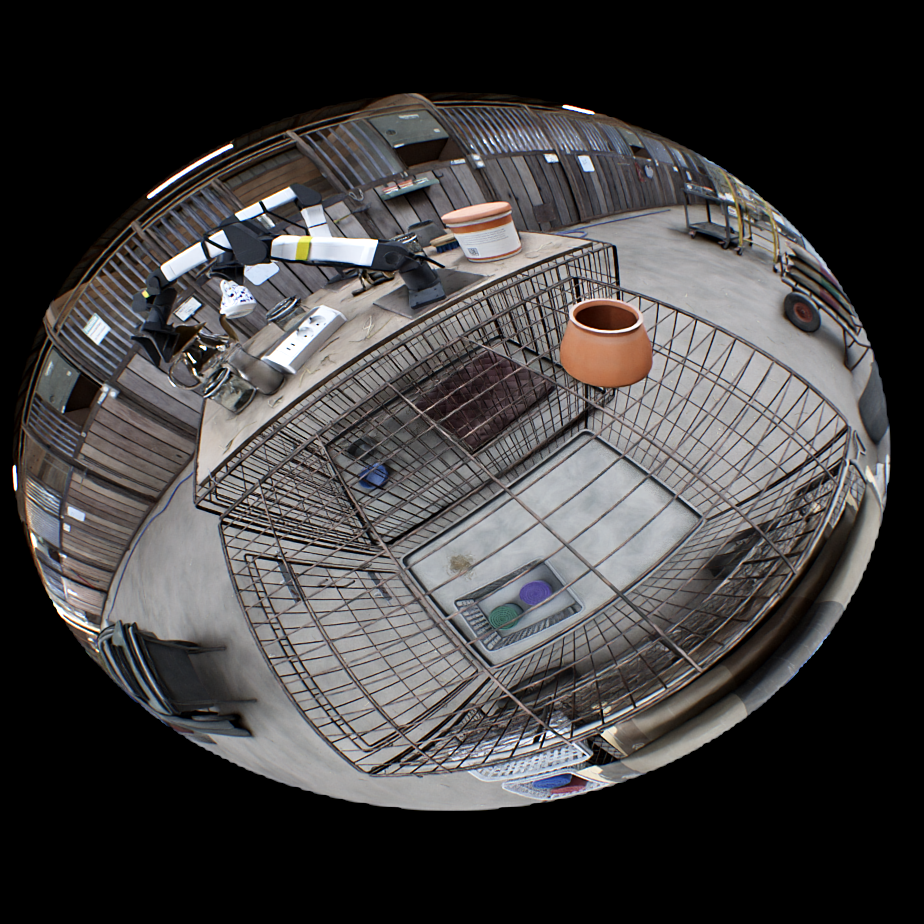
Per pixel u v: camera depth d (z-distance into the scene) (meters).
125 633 0.537
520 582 0.896
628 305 0.283
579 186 1.792
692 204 2.366
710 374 1.014
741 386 0.924
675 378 1.075
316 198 0.513
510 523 1.021
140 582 1.784
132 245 1.500
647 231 1.883
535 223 2.160
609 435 0.985
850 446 0.494
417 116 0.671
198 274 1.165
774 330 0.937
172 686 0.482
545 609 0.818
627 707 0.213
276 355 0.536
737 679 0.156
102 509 1.713
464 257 0.623
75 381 0.975
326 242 0.395
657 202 2.244
